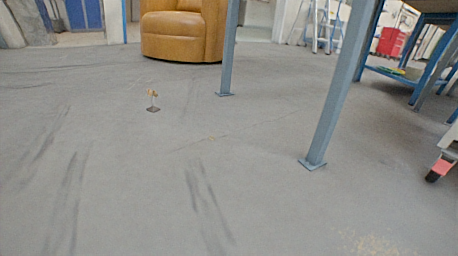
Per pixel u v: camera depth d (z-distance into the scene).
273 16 6.562
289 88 1.338
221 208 0.484
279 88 1.311
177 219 0.439
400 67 2.359
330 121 0.567
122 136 0.681
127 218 0.417
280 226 0.453
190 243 0.393
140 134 0.706
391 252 0.396
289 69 1.828
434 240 0.429
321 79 1.682
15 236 0.336
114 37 2.169
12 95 0.847
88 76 1.184
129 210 0.436
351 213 0.496
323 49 3.959
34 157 0.520
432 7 1.745
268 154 0.694
